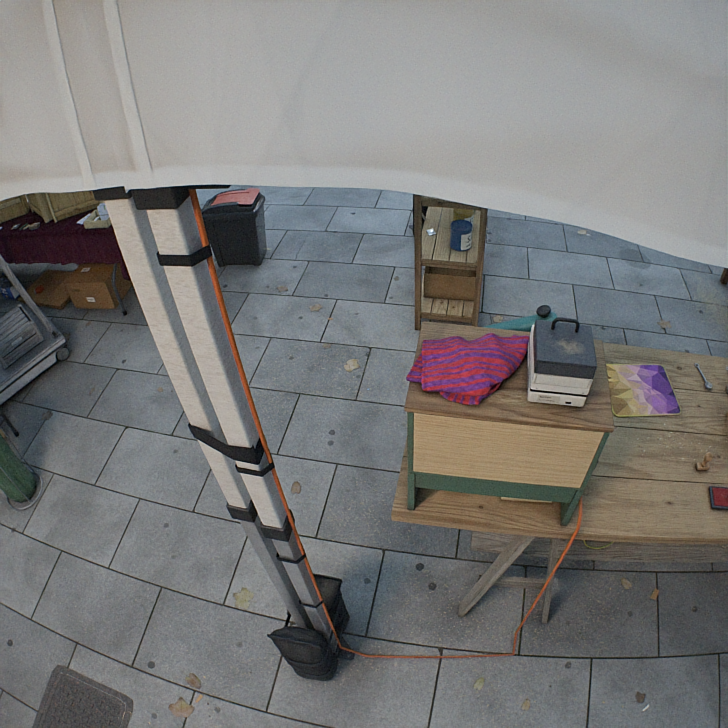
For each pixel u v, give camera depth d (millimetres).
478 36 381
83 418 2758
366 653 1854
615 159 424
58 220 2987
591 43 361
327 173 500
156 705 1664
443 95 428
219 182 524
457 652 1837
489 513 1342
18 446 2611
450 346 1160
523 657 1796
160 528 2267
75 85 490
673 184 413
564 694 1663
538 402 1074
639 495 1337
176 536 2239
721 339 2992
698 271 3530
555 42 369
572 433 1044
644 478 1374
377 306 3329
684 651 1699
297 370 2964
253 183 516
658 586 1934
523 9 355
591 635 1826
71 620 1901
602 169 435
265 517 1066
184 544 2210
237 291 3517
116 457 2561
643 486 1356
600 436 1034
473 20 372
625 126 400
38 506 2327
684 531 1238
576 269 3548
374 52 411
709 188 401
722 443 1428
